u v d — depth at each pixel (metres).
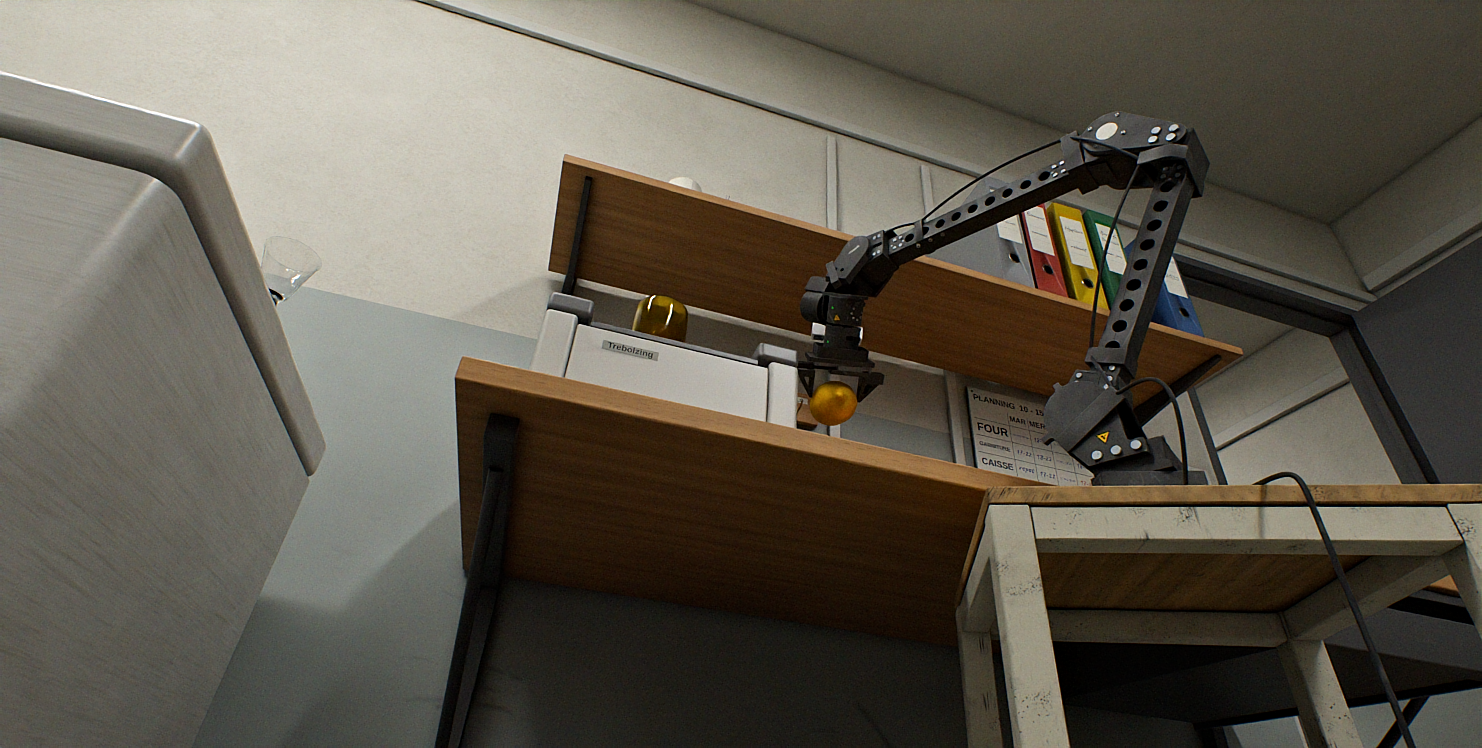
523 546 1.038
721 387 0.965
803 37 2.287
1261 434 3.329
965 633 0.787
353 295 1.348
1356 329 2.474
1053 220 1.666
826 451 0.756
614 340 0.953
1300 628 0.719
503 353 1.380
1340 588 0.656
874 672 1.273
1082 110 2.436
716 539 0.965
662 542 0.988
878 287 1.182
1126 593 0.740
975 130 2.335
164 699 0.749
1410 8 2.085
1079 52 2.266
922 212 2.016
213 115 1.464
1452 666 0.886
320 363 1.259
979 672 0.762
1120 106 2.413
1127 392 0.782
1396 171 2.553
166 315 0.597
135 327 0.560
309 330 1.285
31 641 0.524
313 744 0.977
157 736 0.753
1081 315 1.498
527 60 1.846
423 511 1.182
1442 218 2.399
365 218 1.445
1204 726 1.340
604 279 1.503
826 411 1.154
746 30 2.232
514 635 1.126
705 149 1.874
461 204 1.537
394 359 1.306
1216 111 2.404
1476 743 2.349
